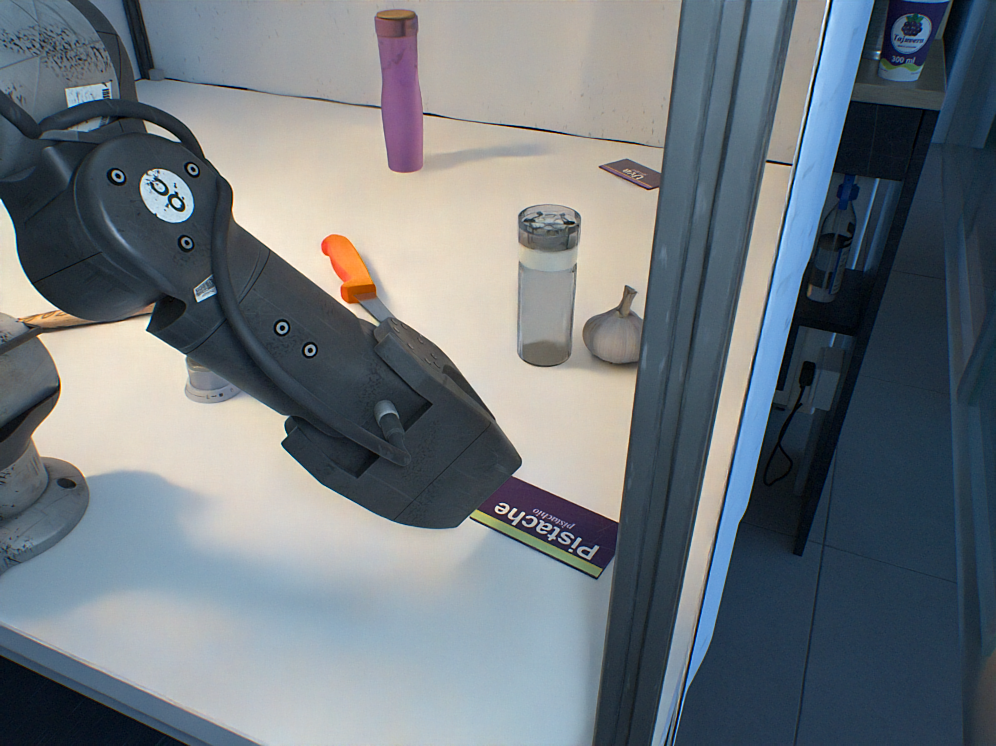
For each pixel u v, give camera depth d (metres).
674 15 1.084
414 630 0.487
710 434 0.224
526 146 1.188
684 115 0.168
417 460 0.436
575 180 1.078
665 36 1.103
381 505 0.443
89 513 0.568
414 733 0.432
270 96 1.395
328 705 0.446
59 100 0.321
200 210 0.347
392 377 0.411
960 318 2.331
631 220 0.973
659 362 0.203
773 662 1.395
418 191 1.047
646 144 1.192
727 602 1.500
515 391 0.687
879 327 2.298
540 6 1.157
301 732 0.433
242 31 1.378
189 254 0.339
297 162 1.134
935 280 2.528
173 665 0.467
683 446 0.213
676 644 0.479
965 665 1.387
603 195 1.036
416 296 0.821
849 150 1.166
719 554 0.404
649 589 0.254
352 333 0.406
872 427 1.926
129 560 0.532
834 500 1.722
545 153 1.163
